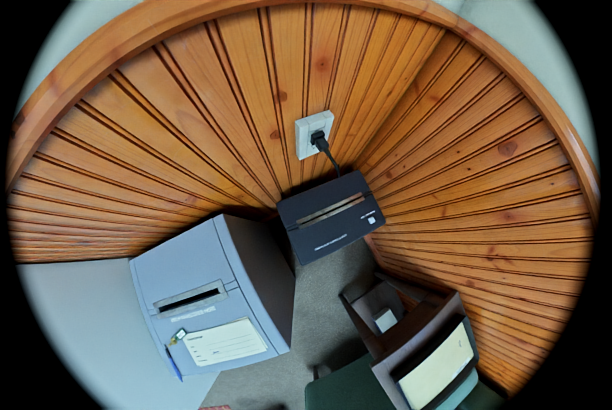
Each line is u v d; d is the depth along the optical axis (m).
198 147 0.170
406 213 0.465
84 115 0.050
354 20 0.099
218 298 0.278
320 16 0.089
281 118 0.209
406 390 0.184
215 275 0.298
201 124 0.142
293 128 0.242
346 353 0.646
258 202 0.523
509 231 0.148
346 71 0.167
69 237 0.104
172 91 0.092
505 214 0.153
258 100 0.156
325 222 0.446
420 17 0.095
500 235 0.167
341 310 0.753
